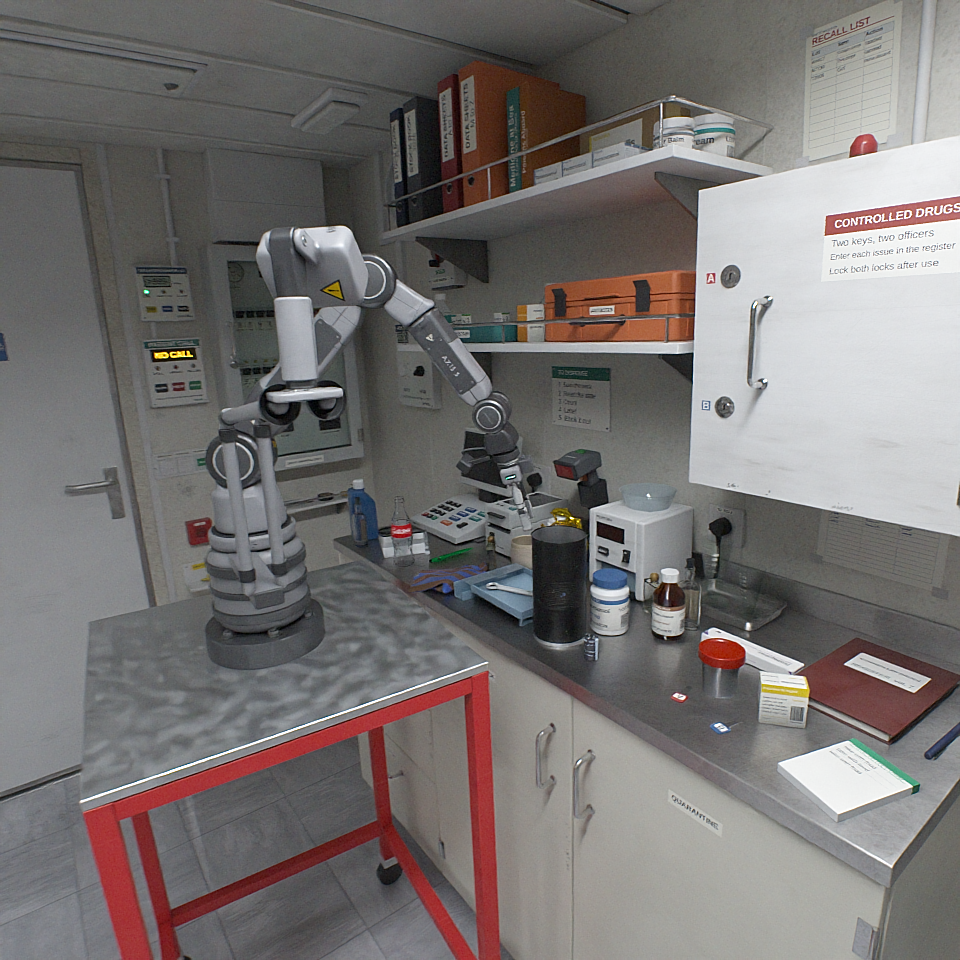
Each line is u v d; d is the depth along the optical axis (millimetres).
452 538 1684
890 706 877
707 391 1007
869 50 964
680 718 905
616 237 1438
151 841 1331
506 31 1326
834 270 819
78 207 1921
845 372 831
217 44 1319
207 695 951
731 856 823
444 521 1772
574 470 1405
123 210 1996
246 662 1017
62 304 1940
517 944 1342
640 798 947
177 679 999
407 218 1654
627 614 1160
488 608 1292
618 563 1312
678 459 1408
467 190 1420
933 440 761
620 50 1337
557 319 1262
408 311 965
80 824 1946
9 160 1797
